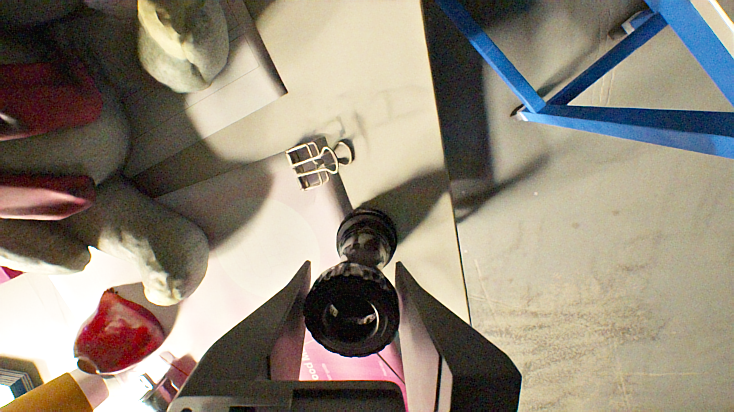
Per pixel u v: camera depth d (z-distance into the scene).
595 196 0.988
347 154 0.211
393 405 0.076
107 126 0.193
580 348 1.156
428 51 0.184
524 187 1.017
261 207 0.235
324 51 0.194
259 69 0.204
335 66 0.195
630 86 0.884
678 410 1.162
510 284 1.127
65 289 0.300
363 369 0.264
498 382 0.085
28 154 0.163
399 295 0.147
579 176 0.978
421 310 0.115
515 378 0.085
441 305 0.119
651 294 1.050
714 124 0.321
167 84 0.181
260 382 0.080
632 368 1.144
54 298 0.307
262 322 0.106
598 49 0.870
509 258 1.098
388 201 0.216
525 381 1.241
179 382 0.310
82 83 0.169
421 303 0.120
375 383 0.081
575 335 1.143
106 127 0.193
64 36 0.173
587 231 1.024
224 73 0.209
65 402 0.281
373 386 0.080
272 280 0.254
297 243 0.239
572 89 0.733
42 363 0.342
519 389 0.086
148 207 0.226
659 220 0.976
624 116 0.458
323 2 0.186
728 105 0.858
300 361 0.136
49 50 0.180
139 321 0.275
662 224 0.978
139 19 0.167
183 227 0.225
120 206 0.216
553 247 1.060
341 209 0.224
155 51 0.165
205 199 0.241
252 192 0.232
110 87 0.198
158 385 0.297
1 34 0.167
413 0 0.177
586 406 1.226
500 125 0.973
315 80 0.200
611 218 0.999
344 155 0.212
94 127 0.186
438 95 0.978
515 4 0.872
